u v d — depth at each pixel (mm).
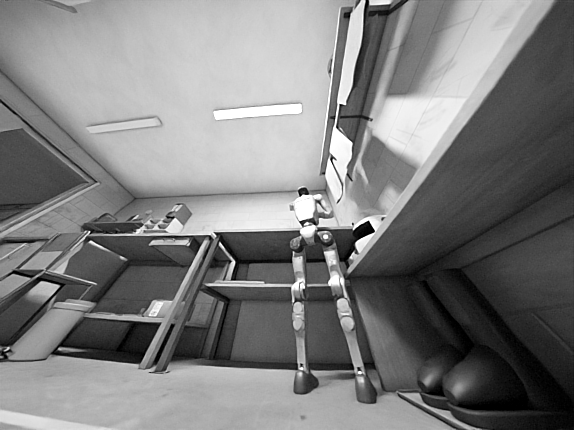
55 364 599
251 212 2386
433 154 271
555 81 169
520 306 376
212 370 714
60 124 1896
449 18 515
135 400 355
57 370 525
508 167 266
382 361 509
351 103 1199
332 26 1270
